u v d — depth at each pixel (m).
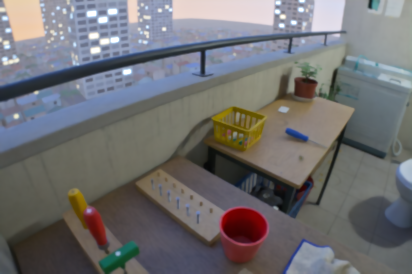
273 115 1.211
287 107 1.309
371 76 2.335
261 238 0.507
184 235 0.580
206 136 1.017
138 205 0.663
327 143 0.981
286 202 0.820
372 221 1.536
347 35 2.455
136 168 0.781
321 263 0.460
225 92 1.011
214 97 0.966
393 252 1.294
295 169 0.824
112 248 0.457
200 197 0.671
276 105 1.328
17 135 0.498
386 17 2.099
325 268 0.445
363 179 1.968
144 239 0.562
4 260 0.410
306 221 1.584
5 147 0.451
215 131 0.954
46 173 0.544
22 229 0.526
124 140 0.707
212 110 0.986
